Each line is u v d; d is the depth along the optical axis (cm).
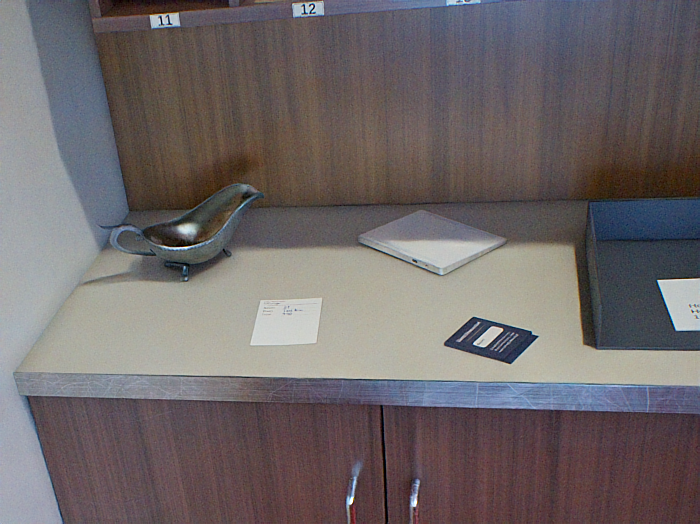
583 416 103.2
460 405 104.6
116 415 118.0
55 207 126.1
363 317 116.2
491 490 111.6
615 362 102.3
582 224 127.9
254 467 117.7
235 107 137.2
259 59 132.5
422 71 128.6
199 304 124.0
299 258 130.6
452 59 126.8
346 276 124.9
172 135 141.7
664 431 102.1
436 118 131.7
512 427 106.1
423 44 126.6
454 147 133.4
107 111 141.5
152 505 125.3
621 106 125.4
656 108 124.6
